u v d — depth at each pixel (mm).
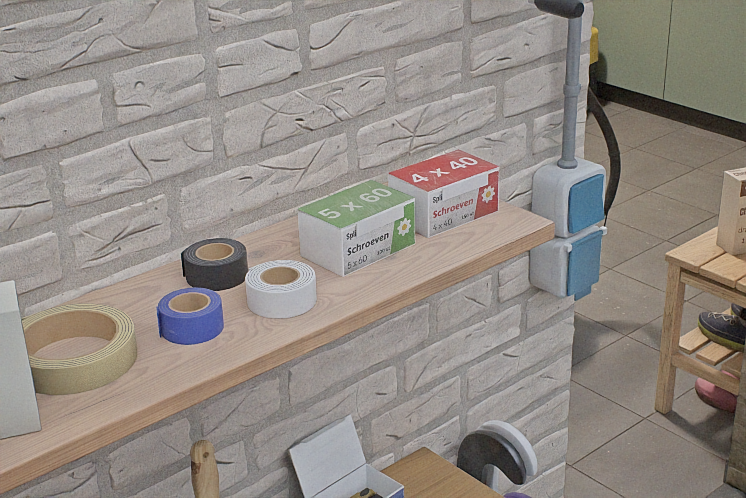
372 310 1041
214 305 991
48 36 969
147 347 983
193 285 1073
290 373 1287
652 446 2989
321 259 1102
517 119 1404
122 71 1026
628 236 4061
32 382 861
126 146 1051
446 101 1307
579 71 1449
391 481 1350
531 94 1403
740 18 4569
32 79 972
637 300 3661
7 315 831
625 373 3293
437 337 1441
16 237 1011
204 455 1150
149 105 1054
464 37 1297
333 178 1234
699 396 3169
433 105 1295
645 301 3654
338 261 1082
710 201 4298
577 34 1375
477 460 1504
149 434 1183
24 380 857
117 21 1004
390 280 1078
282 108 1157
